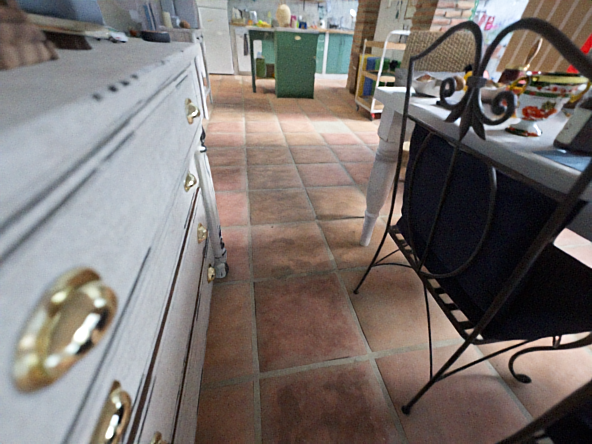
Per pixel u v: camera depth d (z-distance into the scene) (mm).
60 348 164
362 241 1423
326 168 2219
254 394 834
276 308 1088
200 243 818
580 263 725
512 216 456
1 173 132
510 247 474
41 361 160
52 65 299
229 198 1754
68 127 180
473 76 465
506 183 477
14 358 149
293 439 751
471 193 535
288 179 2021
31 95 201
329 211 1694
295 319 1052
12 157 139
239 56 5545
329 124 3259
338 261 1330
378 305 1128
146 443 392
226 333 989
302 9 5780
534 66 2163
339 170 2201
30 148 149
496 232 495
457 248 614
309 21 5924
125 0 1418
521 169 514
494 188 473
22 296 155
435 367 933
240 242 1405
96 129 212
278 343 969
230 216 1591
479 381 908
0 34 254
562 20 1993
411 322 1072
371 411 815
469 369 937
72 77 262
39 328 162
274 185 1933
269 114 3466
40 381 162
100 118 219
